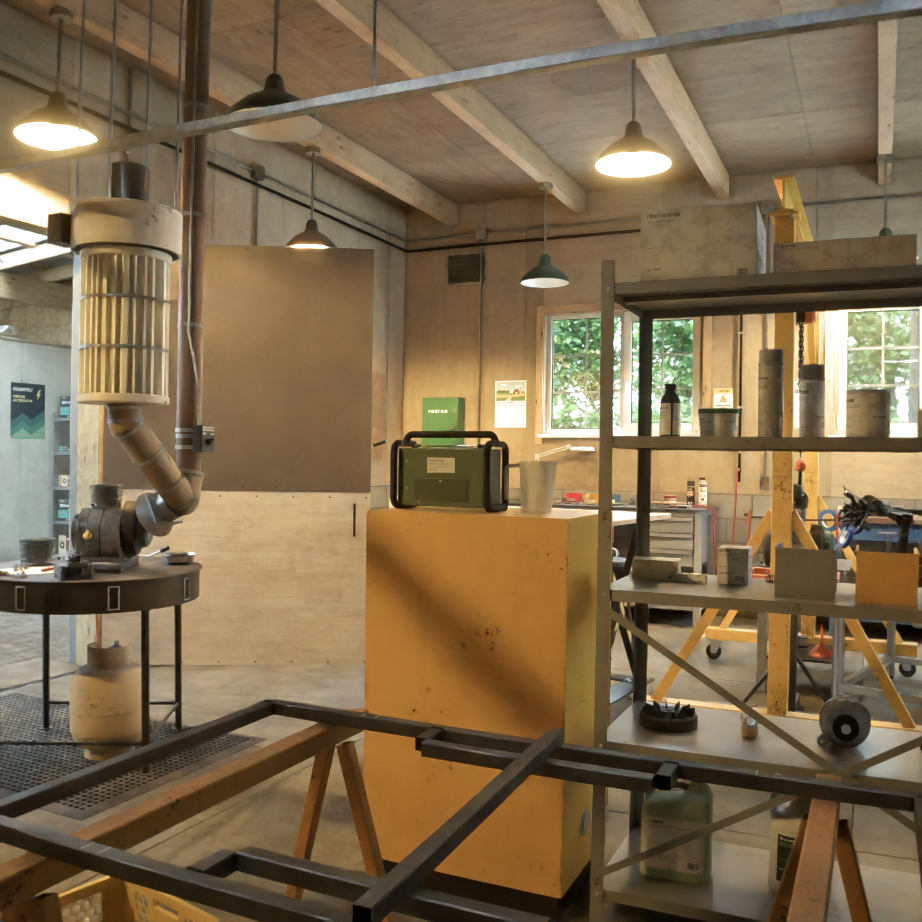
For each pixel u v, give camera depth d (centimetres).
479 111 575.4
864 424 224.3
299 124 402.3
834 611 213.5
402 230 852.9
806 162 695.4
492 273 821.5
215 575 521.8
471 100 563.9
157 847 284.5
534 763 141.6
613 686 460.9
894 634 521.1
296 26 487.5
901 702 357.8
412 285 855.9
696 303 263.6
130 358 322.8
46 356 989.9
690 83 554.2
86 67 507.3
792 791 138.5
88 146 276.4
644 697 277.3
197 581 378.5
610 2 419.0
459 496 265.8
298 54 522.5
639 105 591.6
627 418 774.4
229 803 323.3
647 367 277.1
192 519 520.5
